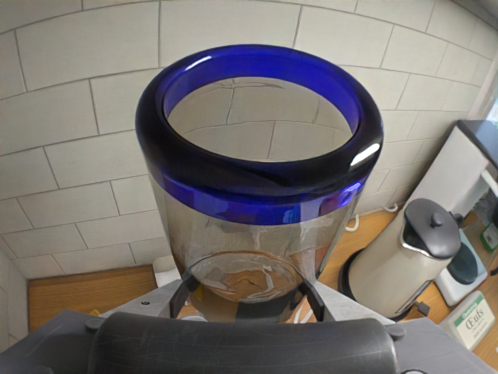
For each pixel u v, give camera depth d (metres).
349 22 0.313
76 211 0.386
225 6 0.261
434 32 0.354
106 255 0.483
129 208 0.421
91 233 0.430
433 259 0.367
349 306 0.113
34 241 0.395
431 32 0.353
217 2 0.255
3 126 0.251
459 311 0.450
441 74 0.428
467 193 0.490
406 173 0.634
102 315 0.095
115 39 0.246
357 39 0.334
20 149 0.282
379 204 0.695
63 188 0.351
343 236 0.643
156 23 0.251
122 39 0.249
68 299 0.454
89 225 0.416
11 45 0.197
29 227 0.371
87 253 0.462
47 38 0.213
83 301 0.459
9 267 0.392
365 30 0.327
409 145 0.553
